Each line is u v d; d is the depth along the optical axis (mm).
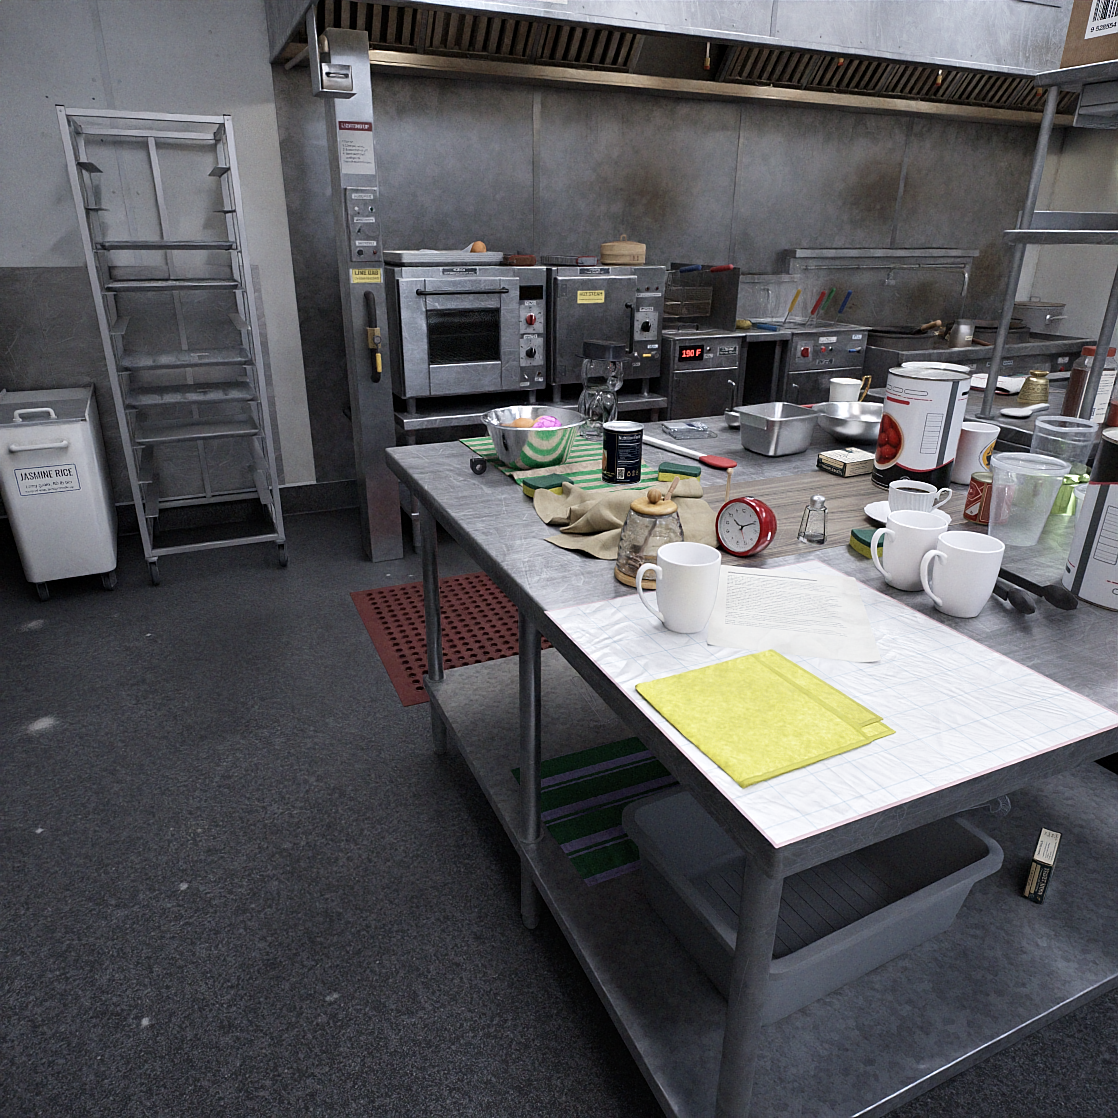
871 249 4854
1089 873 1519
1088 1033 1475
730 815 772
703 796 814
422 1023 1482
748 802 760
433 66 3479
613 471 1675
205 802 2045
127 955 1615
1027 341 4703
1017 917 1420
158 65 3238
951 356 4183
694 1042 1196
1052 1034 1473
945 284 5243
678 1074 1151
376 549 3498
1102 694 945
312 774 2154
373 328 3104
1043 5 3400
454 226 3927
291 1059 1416
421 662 2692
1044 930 1394
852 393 2194
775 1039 1202
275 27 3140
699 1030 1214
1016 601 1148
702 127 4273
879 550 1331
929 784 787
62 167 3226
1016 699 932
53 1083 1373
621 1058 1423
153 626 2940
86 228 2743
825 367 4170
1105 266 5230
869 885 1481
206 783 2115
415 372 3303
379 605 3095
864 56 3147
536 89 3859
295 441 3977
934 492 1433
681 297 3964
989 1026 1225
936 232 5171
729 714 885
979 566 1086
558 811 1667
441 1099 1353
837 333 4125
